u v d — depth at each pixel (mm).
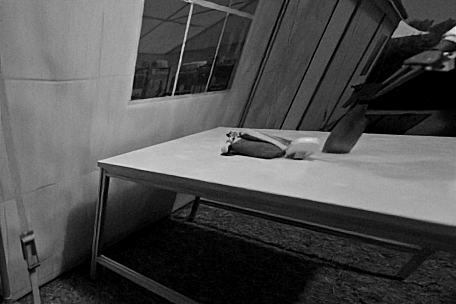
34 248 1077
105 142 1446
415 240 621
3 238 1275
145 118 1580
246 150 1167
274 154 1101
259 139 1170
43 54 1004
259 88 2523
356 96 1022
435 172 854
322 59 3478
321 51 3291
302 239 1950
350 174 886
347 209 681
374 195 725
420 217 604
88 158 1413
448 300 1372
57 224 1484
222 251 1908
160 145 1507
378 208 656
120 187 1732
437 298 1400
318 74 3679
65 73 1100
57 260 1634
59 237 1547
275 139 1145
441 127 5225
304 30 2623
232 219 2337
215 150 1315
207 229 2206
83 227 1659
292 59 2766
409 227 615
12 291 1488
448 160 954
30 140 1130
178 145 1476
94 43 1126
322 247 1853
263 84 2550
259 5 1859
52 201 1379
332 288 1512
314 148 1040
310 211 745
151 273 1733
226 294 1521
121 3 1124
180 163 1139
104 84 1262
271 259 1788
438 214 611
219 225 2255
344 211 687
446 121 5832
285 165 1021
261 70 2321
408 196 707
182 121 1869
